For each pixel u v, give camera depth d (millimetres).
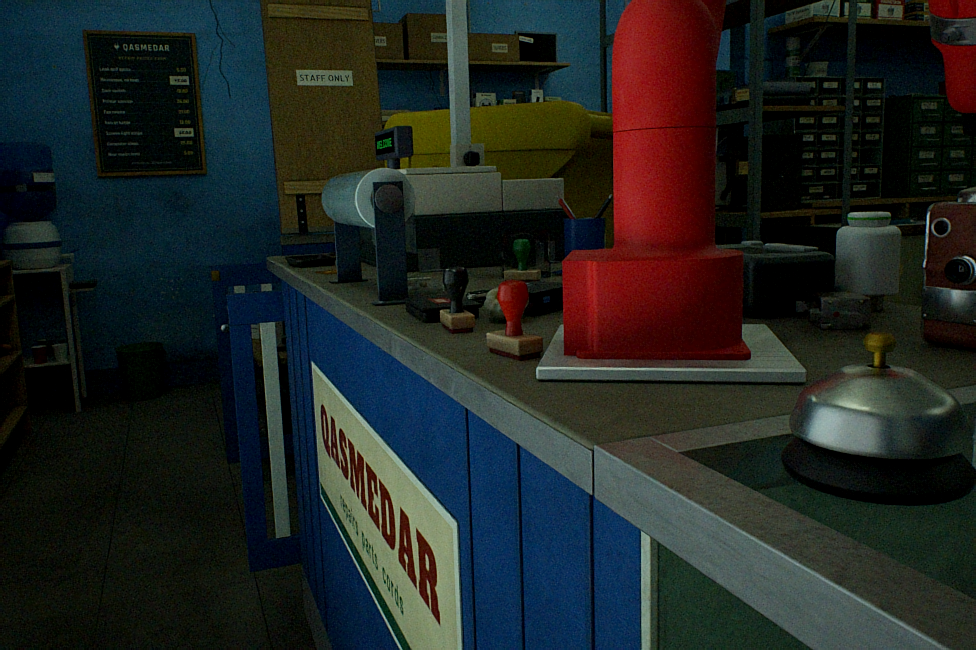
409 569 994
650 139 618
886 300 2940
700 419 497
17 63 4213
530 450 539
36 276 4374
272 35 2853
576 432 482
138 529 2665
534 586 634
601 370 596
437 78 4985
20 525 2734
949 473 362
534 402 550
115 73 4362
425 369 755
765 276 829
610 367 596
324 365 1478
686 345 616
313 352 1587
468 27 4993
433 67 4837
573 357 635
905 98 3176
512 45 4848
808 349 687
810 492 506
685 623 485
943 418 360
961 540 558
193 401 4315
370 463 1156
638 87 616
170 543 2547
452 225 1470
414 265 1456
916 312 850
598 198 2729
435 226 1460
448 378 692
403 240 1060
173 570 2361
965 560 563
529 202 1525
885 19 3071
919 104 3165
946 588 285
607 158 2767
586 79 5328
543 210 1541
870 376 378
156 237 4554
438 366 716
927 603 276
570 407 535
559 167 2300
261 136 4676
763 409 514
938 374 587
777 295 835
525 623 659
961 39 584
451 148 1991
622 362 611
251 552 2039
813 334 751
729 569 349
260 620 2065
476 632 780
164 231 4564
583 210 2638
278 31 2860
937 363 621
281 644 1953
